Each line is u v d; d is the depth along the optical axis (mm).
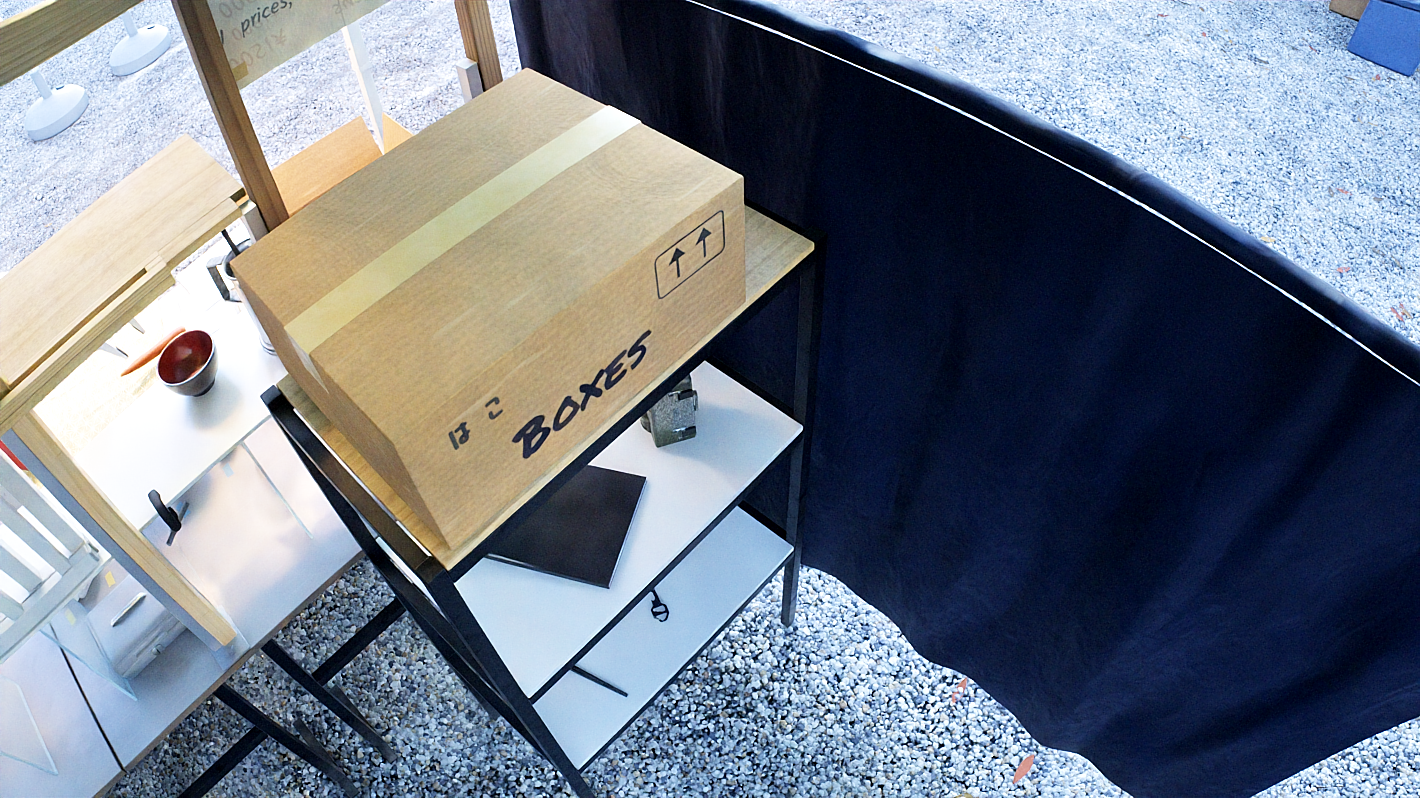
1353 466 710
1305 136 2899
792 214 1114
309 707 1784
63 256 860
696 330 918
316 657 1856
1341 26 3515
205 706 1785
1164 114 2947
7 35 589
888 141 929
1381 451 674
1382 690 817
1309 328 674
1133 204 753
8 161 3356
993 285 952
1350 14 3549
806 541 1684
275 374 1141
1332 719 904
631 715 1407
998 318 976
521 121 907
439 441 706
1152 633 1099
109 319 773
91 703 1112
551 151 870
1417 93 3142
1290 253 2495
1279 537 841
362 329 739
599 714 1408
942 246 979
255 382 1135
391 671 1831
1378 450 677
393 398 691
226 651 1174
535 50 1272
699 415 1314
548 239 791
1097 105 2969
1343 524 757
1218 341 770
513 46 3370
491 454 768
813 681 1805
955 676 1787
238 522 1316
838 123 963
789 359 1324
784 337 1296
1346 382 669
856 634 1849
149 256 816
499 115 917
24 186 3203
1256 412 774
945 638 1526
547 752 1217
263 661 1854
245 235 1740
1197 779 1209
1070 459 1033
